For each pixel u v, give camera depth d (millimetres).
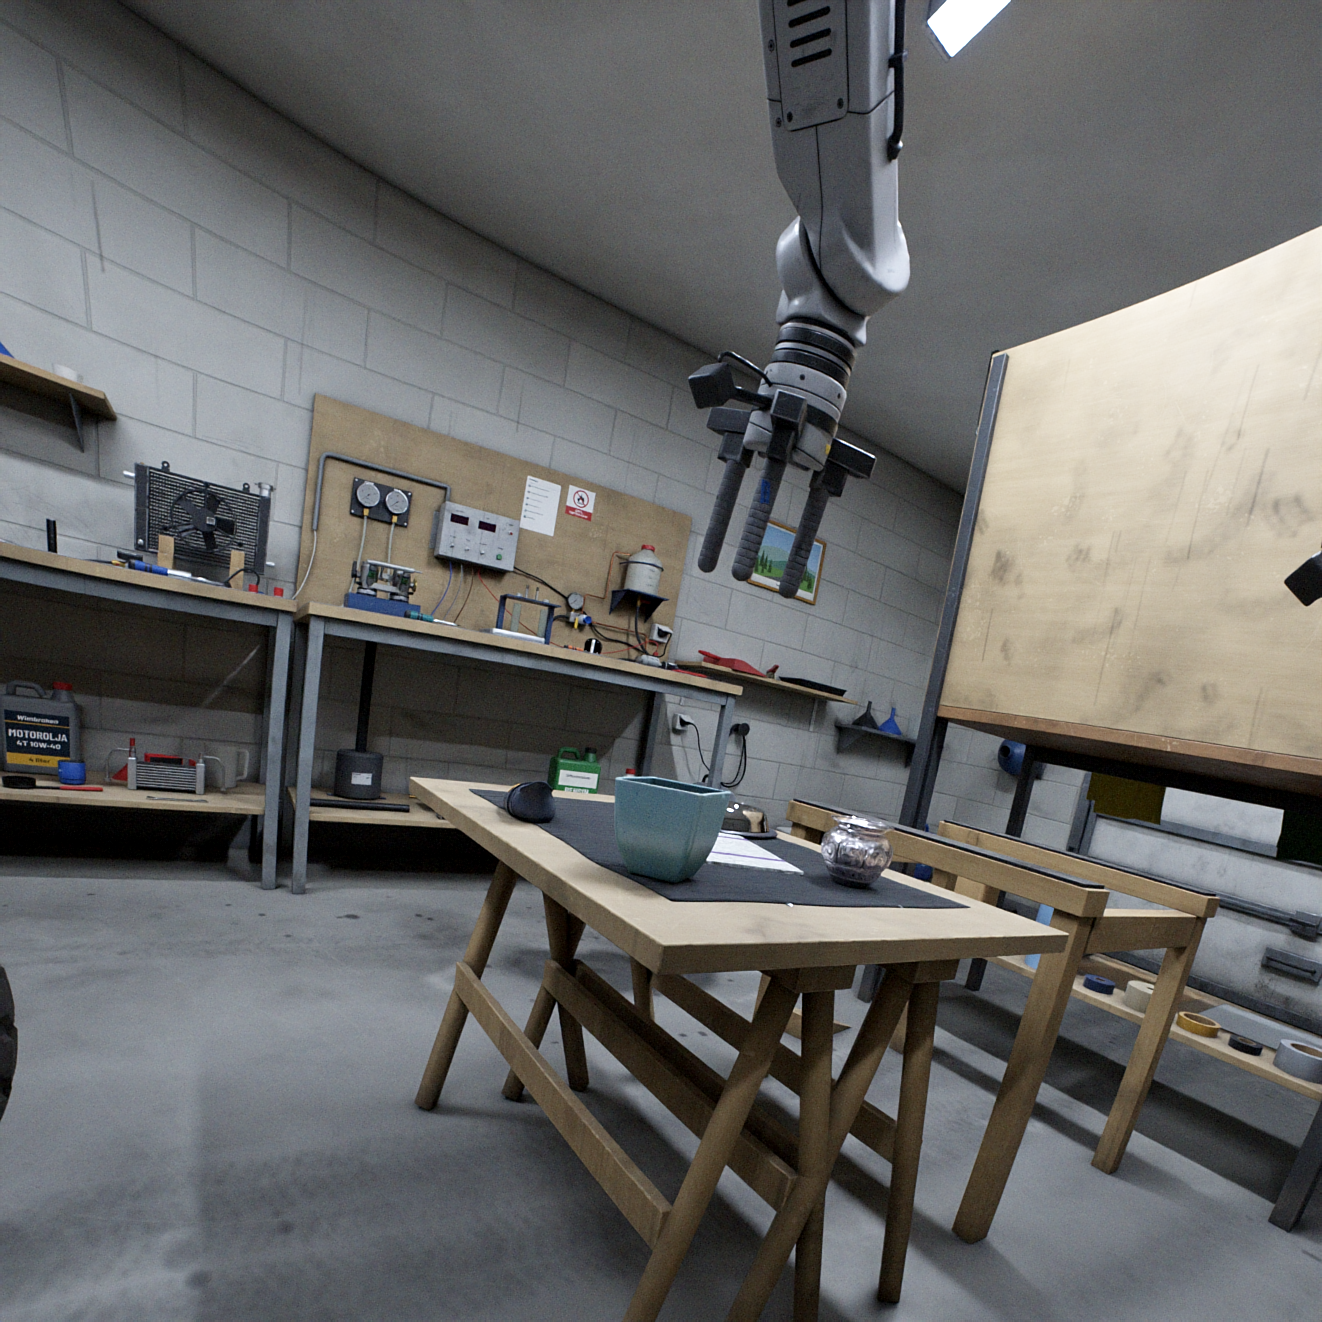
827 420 524
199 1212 881
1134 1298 1049
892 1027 760
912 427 3388
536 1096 922
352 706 2714
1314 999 2829
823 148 430
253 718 2528
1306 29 1421
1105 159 1718
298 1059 1305
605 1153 769
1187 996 1862
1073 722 1703
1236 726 1399
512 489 2767
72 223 1908
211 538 2104
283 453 2318
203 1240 838
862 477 584
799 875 871
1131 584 1569
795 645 3795
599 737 3346
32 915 1665
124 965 1511
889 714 4322
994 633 1878
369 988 1675
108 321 1990
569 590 3032
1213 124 1603
